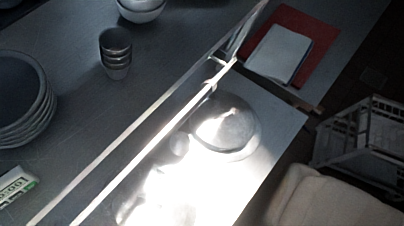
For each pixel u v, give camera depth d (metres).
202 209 0.744
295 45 0.990
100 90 0.434
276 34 1.022
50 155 0.382
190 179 0.784
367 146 1.322
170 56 0.468
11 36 0.492
